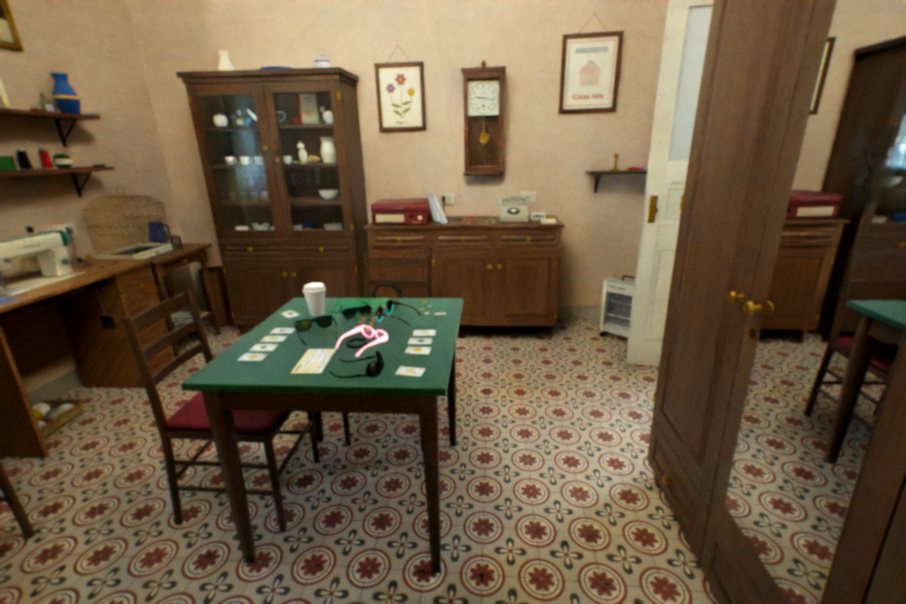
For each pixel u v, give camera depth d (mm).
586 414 2431
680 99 2436
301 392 1319
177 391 2789
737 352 1223
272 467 1651
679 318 1597
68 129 2831
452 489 1928
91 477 2081
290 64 3308
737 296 1197
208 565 1620
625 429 2299
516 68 3179
